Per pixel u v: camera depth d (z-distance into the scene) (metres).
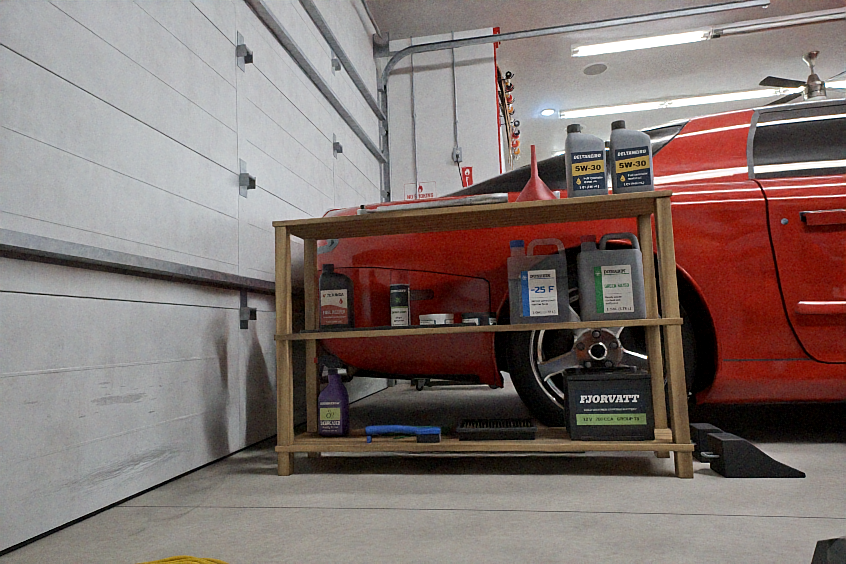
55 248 1.218
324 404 1.794
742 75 5.945
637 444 1.496
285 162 2.587
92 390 1.364
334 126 3.342
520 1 4.438
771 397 1.808
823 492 1.320
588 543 1.052
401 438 1.710
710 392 1.811
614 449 1.504
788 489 1.351
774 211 1.837
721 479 1.453
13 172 1.184
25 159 1.214
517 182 2.150
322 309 1.828
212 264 1.923
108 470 1.401
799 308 1.774
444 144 4.774
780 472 1.451
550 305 1.668
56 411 1.258
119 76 1.518
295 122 2.741
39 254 1.222
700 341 2.046
